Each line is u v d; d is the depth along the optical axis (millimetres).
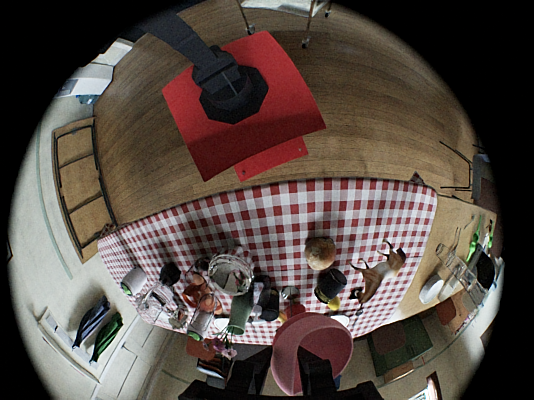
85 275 952
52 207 444
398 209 301
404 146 593
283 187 337
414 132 477
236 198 370
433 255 335
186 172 1030
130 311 1575
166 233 472
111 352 1042
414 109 345
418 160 592
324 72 479
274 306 466
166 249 518
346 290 493
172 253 524
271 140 354
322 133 755
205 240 467
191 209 403
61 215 591
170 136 870
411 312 528
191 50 77
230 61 139
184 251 508
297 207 364
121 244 554
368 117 590
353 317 575
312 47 350
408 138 538
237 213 397
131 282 537
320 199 341
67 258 707
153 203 1212
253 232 427
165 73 520
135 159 978
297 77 231
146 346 1741
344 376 1587
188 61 479
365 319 578
